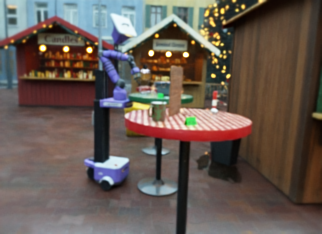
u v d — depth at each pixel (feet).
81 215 7.696
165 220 7.579
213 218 7.772
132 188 9.541
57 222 7.302
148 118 4.509
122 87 9.201
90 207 8.156
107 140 9.905
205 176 10.889
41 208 7.996
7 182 9.714
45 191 9.123
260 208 8.451
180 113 5.195
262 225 7.490
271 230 7.260
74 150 13.828
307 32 8.335
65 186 9.558
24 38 26.117
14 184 9.563
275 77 10.302
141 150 14.139
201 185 10.005
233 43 14.999
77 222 7.336
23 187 9.360
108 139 9.981
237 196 9.229
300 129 8.543
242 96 13.565
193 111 5.530
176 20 27.697
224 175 11.099
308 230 7.302
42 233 6.778
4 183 9.610
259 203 8.782
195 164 12.267
